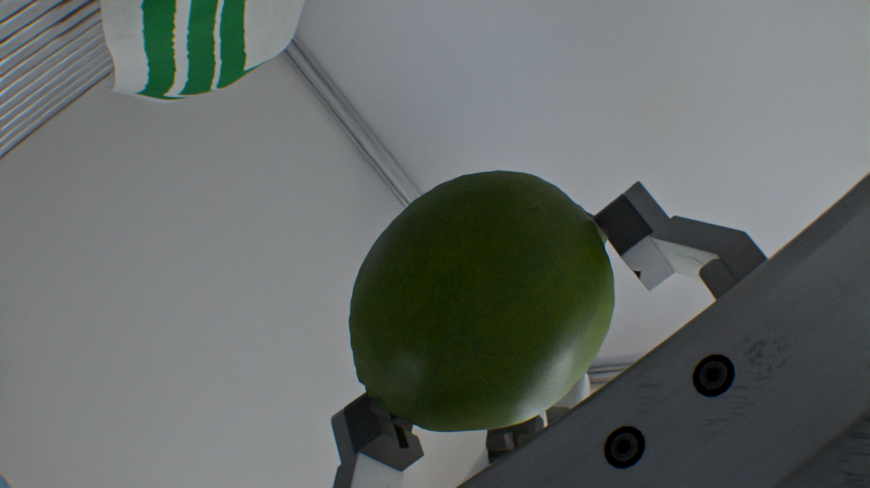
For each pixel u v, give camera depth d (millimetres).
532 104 723
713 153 637
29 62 485
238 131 810
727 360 131
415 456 195
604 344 911
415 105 820
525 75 703
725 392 128
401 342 165
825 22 492
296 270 823
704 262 161
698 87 601
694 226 160
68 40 517
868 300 119
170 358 719
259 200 811
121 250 708
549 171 771
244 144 812
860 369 114
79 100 703
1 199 638
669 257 172
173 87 480
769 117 578
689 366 135
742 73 567
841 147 552
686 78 603
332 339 833
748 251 148
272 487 756
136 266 715
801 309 127
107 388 673
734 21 540
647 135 667
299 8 485
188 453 710
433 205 173
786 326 127
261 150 823
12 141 631
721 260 151
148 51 412
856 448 110
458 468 899
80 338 666
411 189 912
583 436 141
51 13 437
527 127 747
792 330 126
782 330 127
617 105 665
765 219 648
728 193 655
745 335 131
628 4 587
